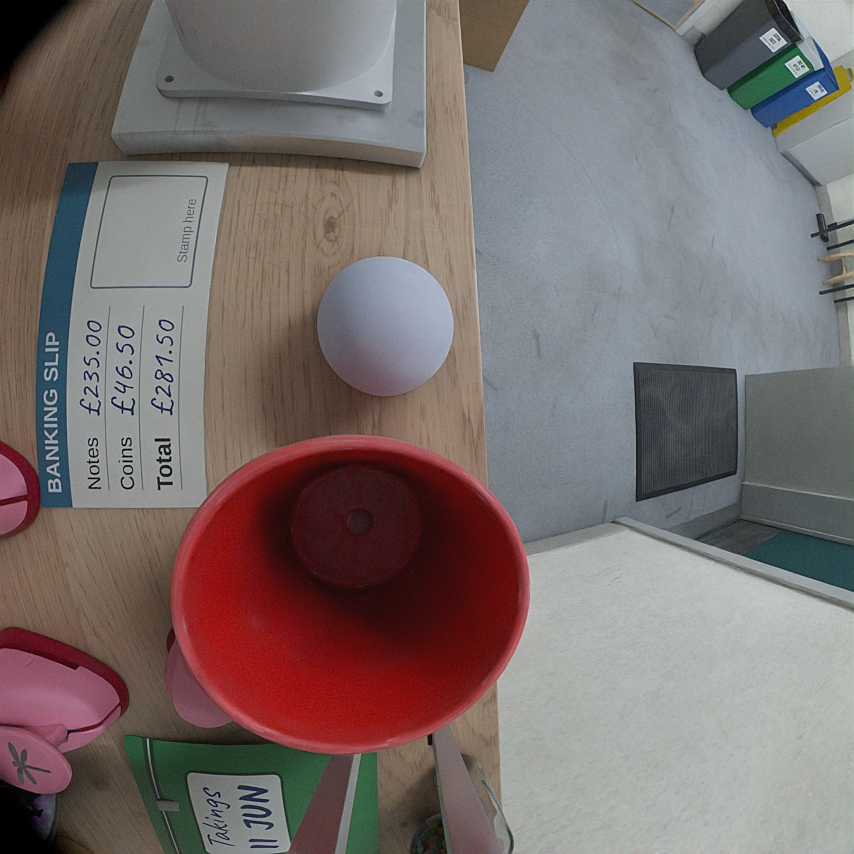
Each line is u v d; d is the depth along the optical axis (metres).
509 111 0.972
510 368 1.011
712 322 1.387
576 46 1.073
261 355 0.154
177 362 0.138
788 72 1.228
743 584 0.663
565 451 1.097
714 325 1.393
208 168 0.134
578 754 0.339
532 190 1.015
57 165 0.103
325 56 0.116
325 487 0.161
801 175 1.928
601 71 1.124
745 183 1.543
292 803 0.135
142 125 0.108
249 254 0.148
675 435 1.294
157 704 0.134
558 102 1.045
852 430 1.054
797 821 0.192
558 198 1.054
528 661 0.529
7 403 0.105
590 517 1.151
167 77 0.105
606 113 1.133
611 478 1.178
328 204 0.160
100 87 0.105
